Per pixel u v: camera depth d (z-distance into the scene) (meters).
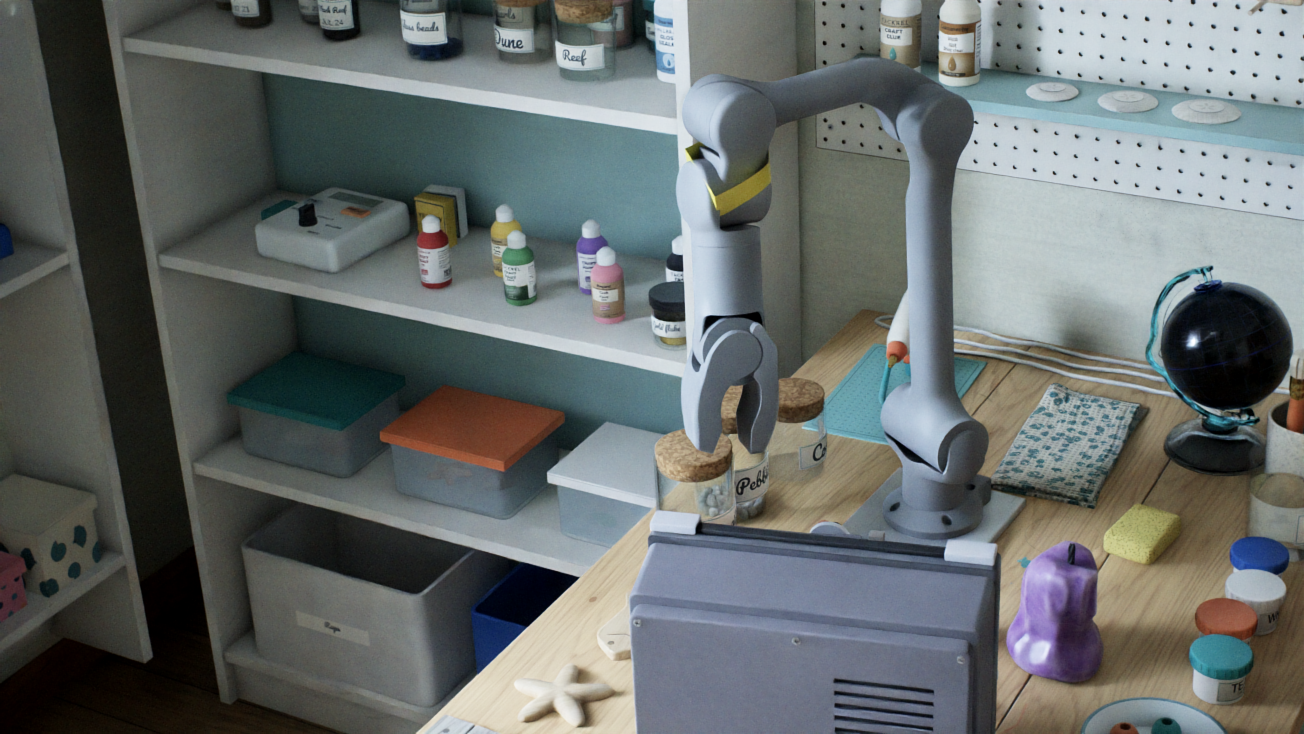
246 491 3.146
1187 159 2.356
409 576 3.253
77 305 2.876
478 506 2.869
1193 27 2.289
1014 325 2.582
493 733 1.839
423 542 3.205
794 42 2.547
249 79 2.979
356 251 2.797
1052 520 2.166
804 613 1.611
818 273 2.694
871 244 2.636
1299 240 2.354
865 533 2.136
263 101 3.016
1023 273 2.546
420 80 2.516
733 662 1.627
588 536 2.784
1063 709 1.865
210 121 2.920
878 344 2.559
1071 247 2.499
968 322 2.613
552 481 2.743
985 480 2.173
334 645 3.047
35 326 2.939
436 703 3.010
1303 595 2.019
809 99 1.865
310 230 2.790
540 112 2.444
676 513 1.721
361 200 2.884
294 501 3.260
